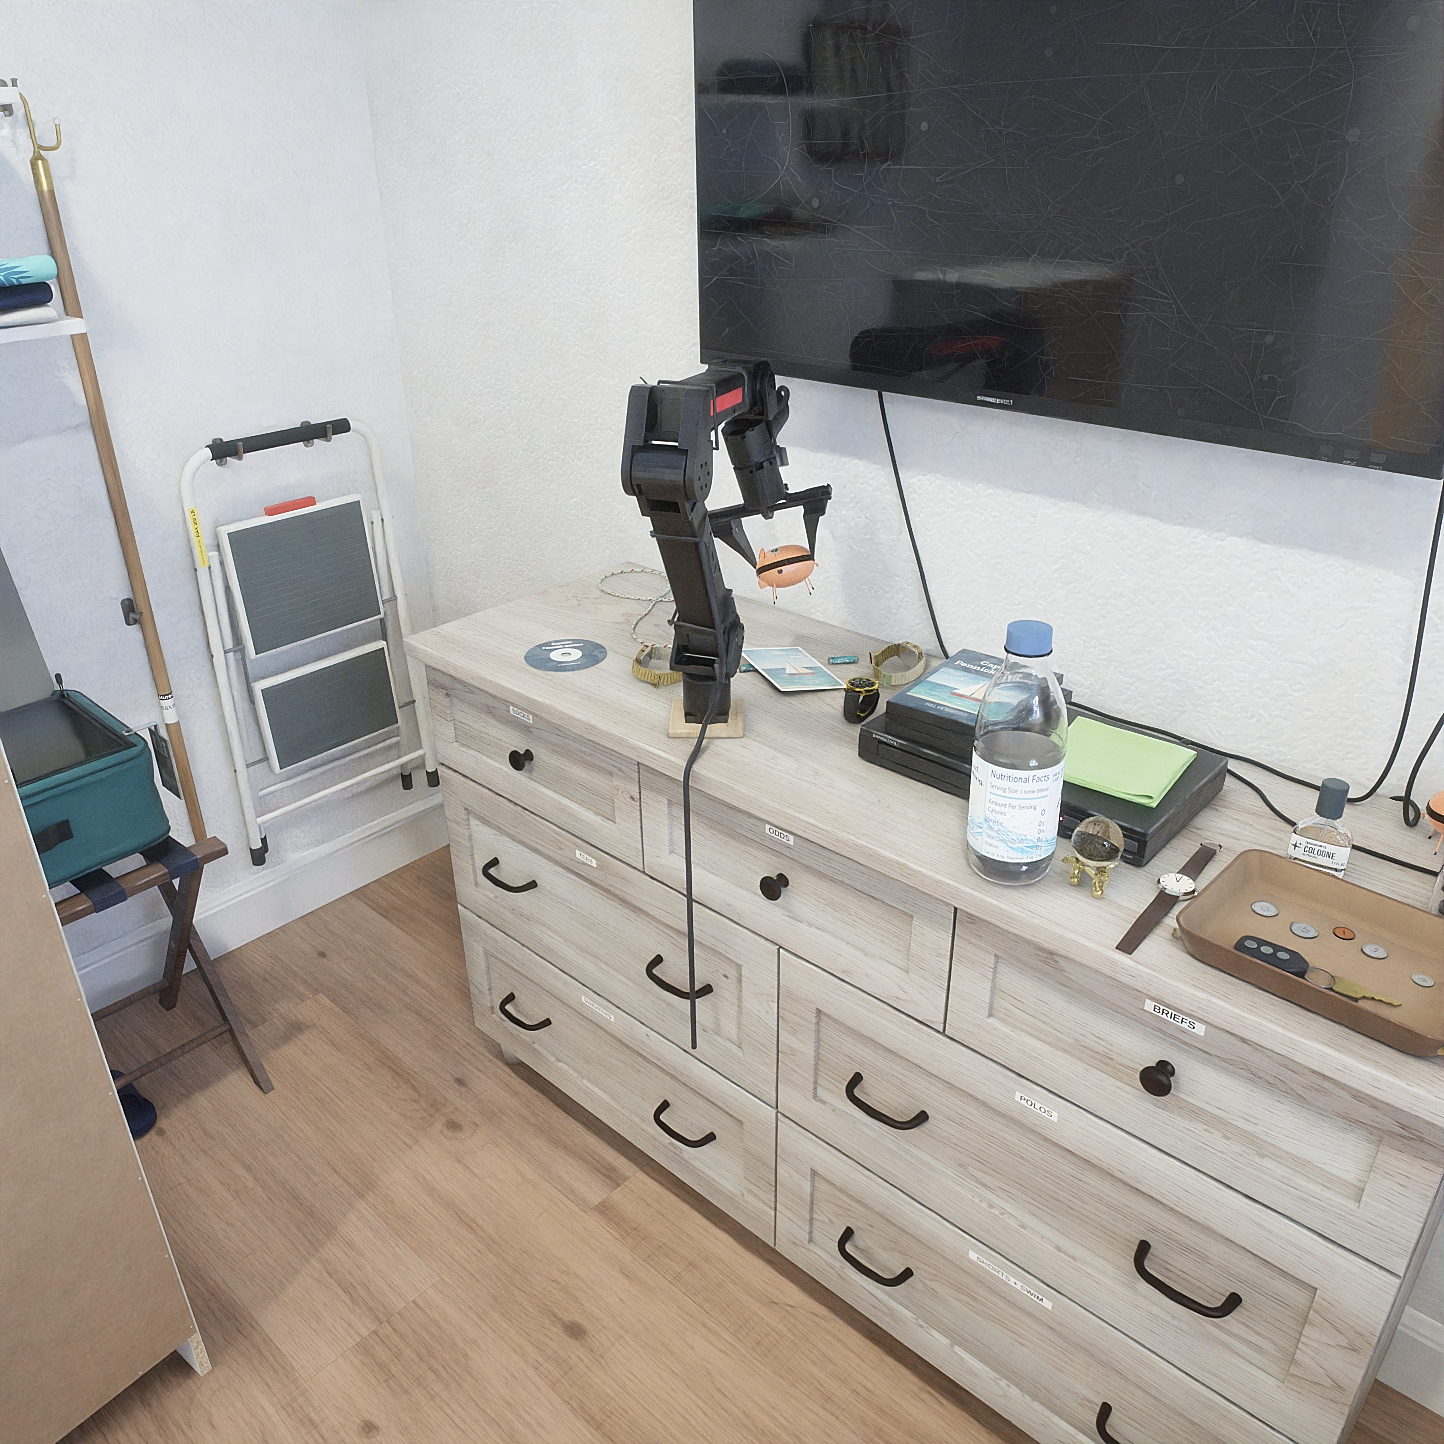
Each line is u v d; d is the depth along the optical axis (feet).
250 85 6.539
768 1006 4.885
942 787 4.350
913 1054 4.372
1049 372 4.314
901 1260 4.895
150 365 6.600
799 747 4.697
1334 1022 3.205
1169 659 4.756
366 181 7.219
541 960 6.091
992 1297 4.573
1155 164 3.810
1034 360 4.339
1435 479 3.572
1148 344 4.030
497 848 6.052
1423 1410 5.031
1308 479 4.152
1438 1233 4.782
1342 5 3.306
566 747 5.257
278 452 7.328
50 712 6.432
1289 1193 3.442
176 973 7.097
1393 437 3.606
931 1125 4.473
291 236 6.977
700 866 4.915
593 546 7.040
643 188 5.813
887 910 4.238
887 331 4.728
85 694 6.877
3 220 5.850
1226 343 3.852
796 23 4.527
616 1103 6.097
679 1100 5.673
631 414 4.053
